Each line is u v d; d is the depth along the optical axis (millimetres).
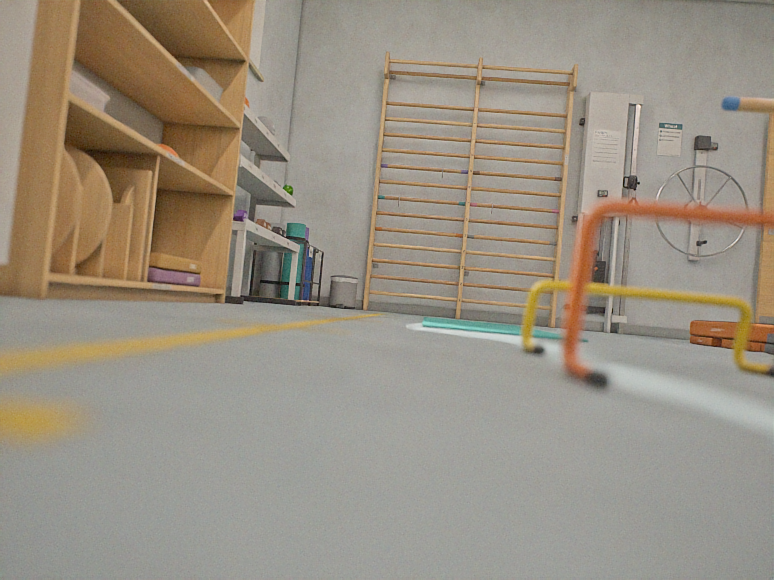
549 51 5407
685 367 1155
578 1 5406
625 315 5280
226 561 151
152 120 2829
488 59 5440
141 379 421
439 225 5413
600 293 1175
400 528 184
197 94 2465
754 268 5223
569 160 5360
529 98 5403
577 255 753
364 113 5494
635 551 182
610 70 5366
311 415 349
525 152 5388
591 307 5252
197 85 2368
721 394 690
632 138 5215
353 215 5467
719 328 3274
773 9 5293
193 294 2616
